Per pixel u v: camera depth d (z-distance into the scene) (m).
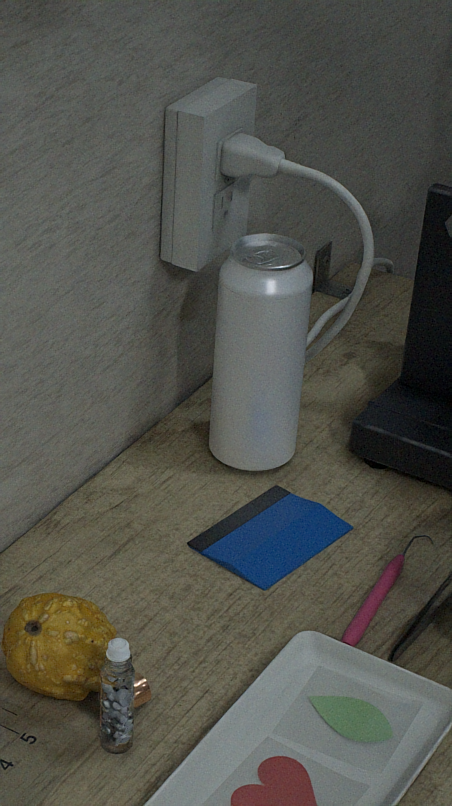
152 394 1.165
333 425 1.173
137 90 0.991
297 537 1.052
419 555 1.041
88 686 0.903
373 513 1.080
